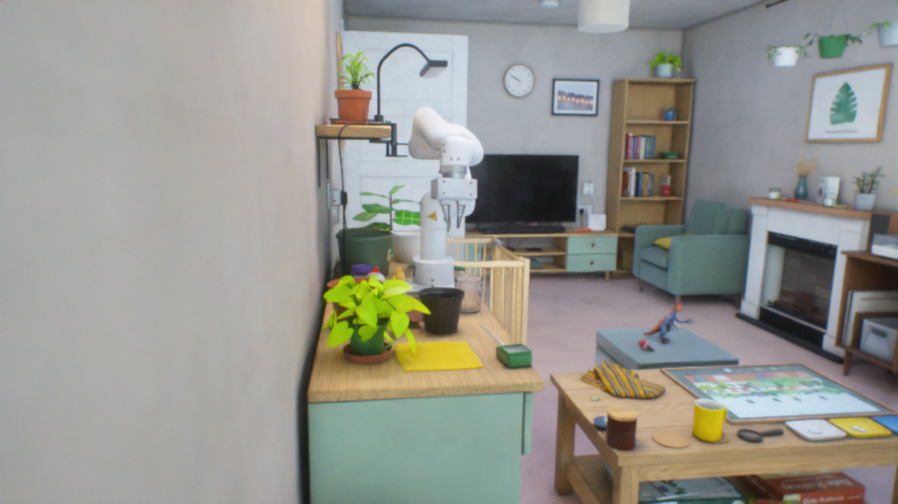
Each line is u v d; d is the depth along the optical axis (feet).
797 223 13.162
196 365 1.417
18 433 0.693
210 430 1.540
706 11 16.500
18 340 0.694
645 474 5.551
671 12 16.641
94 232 0.890
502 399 3.647
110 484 0.938
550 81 18.629
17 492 0.691
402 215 8.406
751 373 7.306
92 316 0.880
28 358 0.714
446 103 14.014
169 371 1.221
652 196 19.089
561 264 18.709
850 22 12.633
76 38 0.846
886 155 11.803
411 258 7.165
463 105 14.079
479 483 3.725
